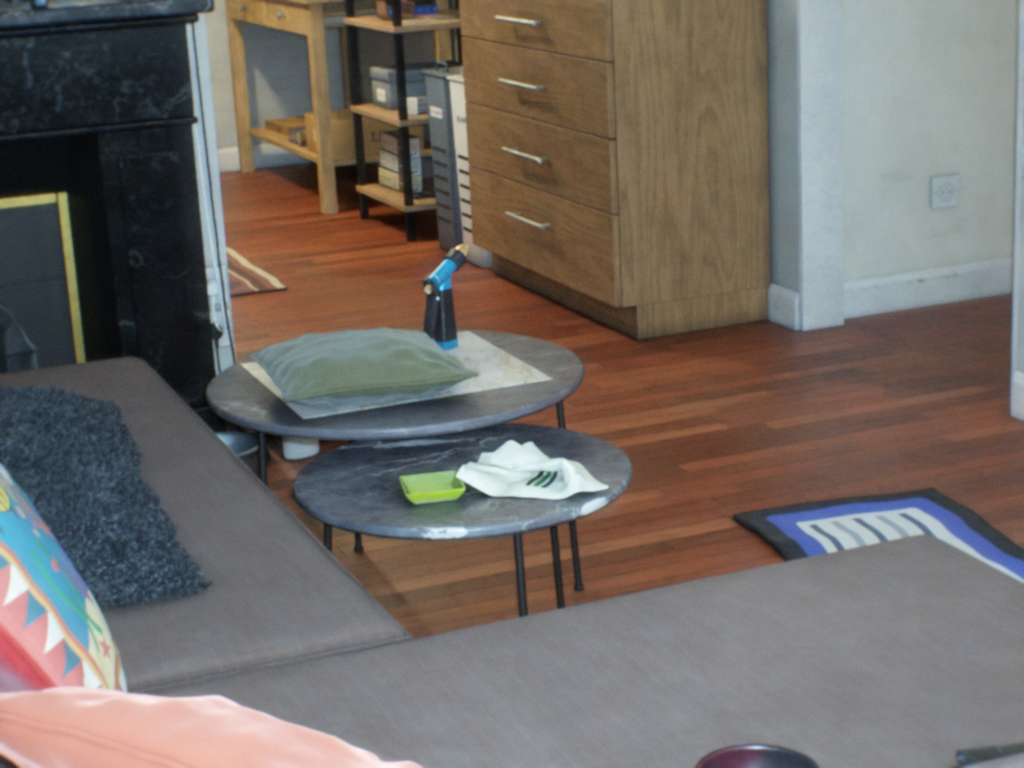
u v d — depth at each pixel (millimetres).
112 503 2187
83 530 2113
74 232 3880
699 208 4892
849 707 1804
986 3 4973
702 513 3614
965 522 3460
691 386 4464
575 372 3107
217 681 1926
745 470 3848
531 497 2732
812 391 4373
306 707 1851
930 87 4967
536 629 2011
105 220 3804
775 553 3392
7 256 3894
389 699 1861
